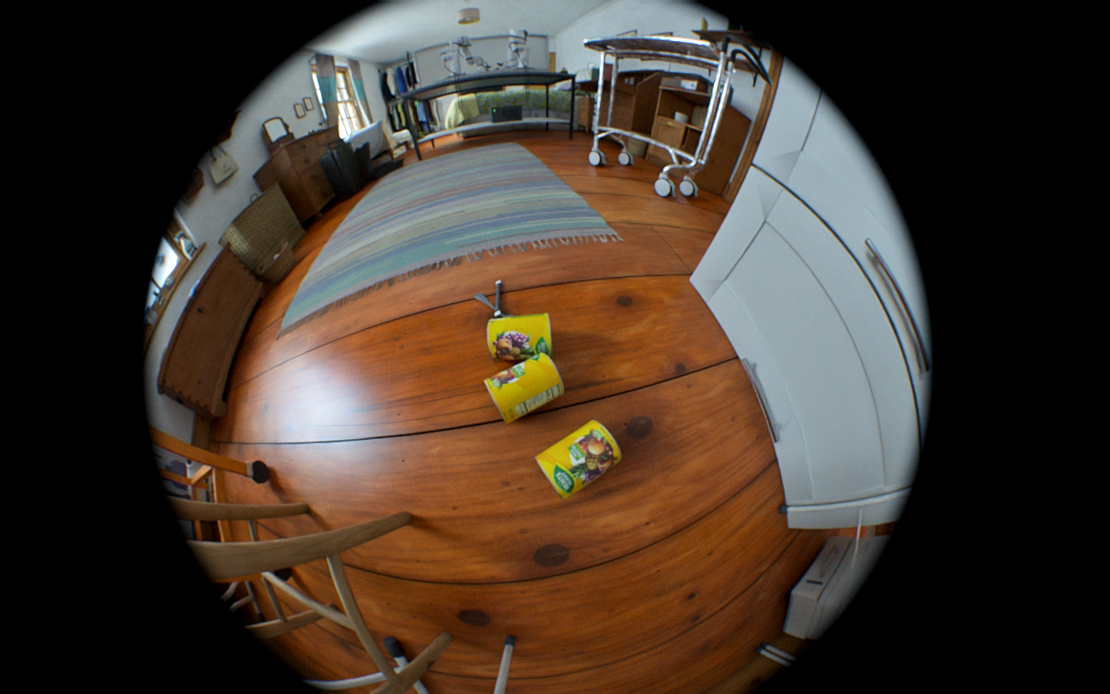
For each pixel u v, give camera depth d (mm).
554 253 548
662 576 224
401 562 239
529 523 287
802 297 199
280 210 609
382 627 146
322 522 244
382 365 410
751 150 530
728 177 858
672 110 757
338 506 270
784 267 221
